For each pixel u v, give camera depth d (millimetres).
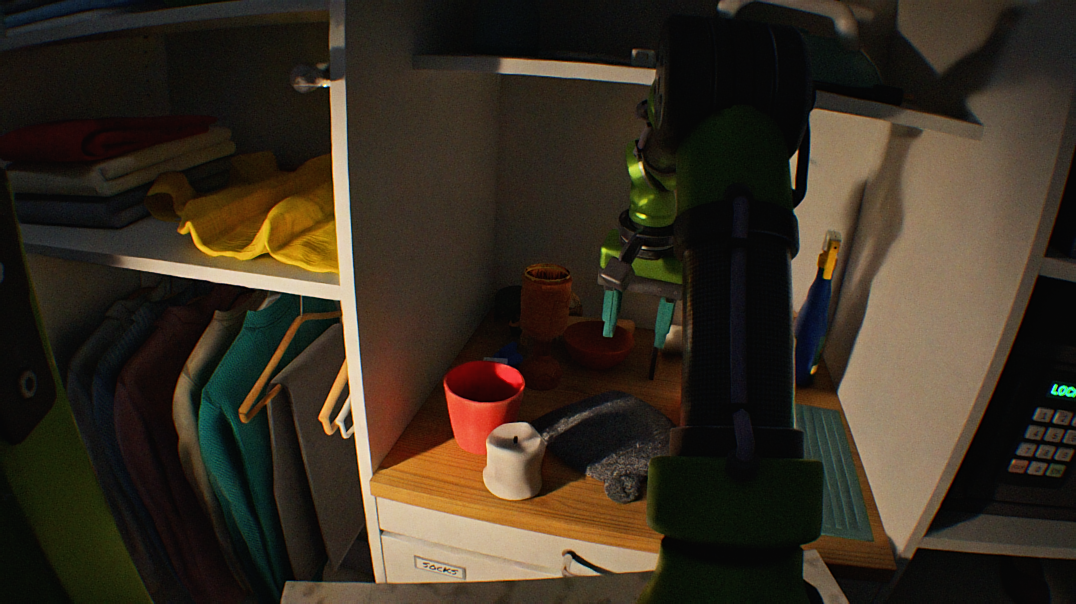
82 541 117
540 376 965
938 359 640
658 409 940
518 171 1119
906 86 805
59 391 114
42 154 744
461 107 881
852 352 959
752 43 263
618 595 566
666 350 1088
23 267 100
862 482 787
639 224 631
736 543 216
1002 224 522
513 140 1096
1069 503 619
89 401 992
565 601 557
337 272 684
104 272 1121
